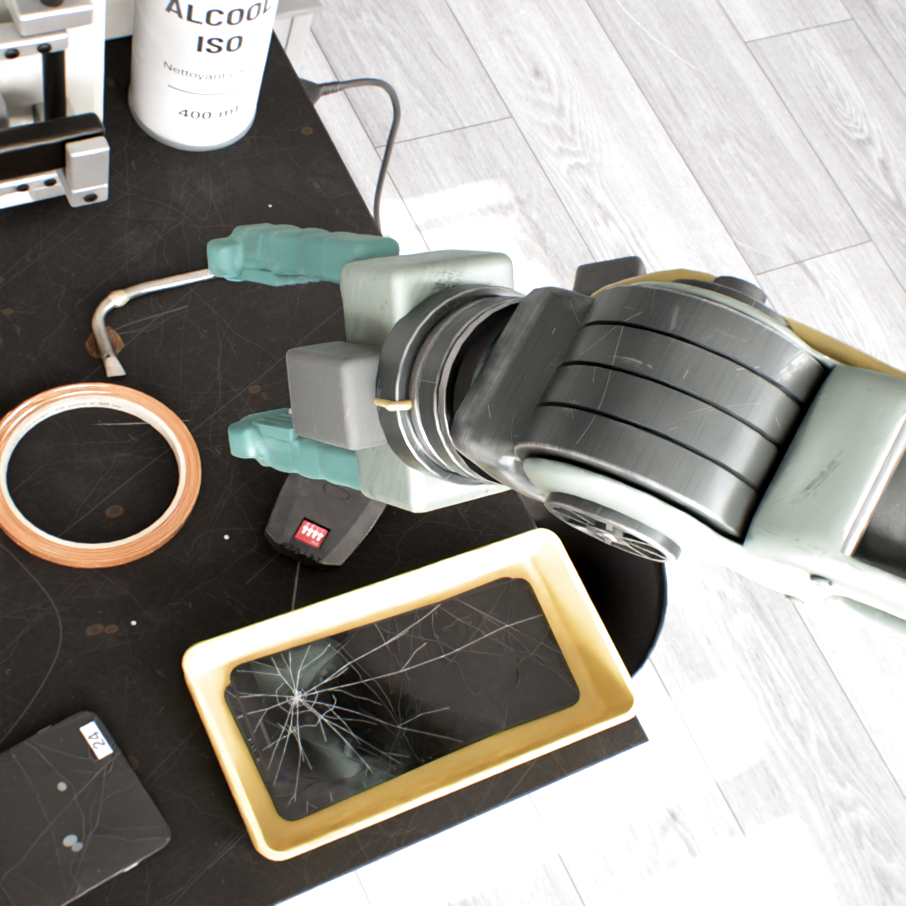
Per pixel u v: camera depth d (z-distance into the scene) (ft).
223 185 2.236
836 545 1.040
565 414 1.101
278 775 1.859
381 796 1.890
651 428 1.062
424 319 1.310
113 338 2.079
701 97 5.795
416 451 1.331
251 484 2.039
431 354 1.285
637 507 1.075
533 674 2.007
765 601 4.897
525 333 1.246
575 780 4.458
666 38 5.883
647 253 5.393
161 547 1.966
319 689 1.920
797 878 4.509
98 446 2.004
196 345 2.109
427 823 1.901
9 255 2.092
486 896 4.238
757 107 5.851
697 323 1.082
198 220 2.198
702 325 1.081
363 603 1.955
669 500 1.076
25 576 1.902
